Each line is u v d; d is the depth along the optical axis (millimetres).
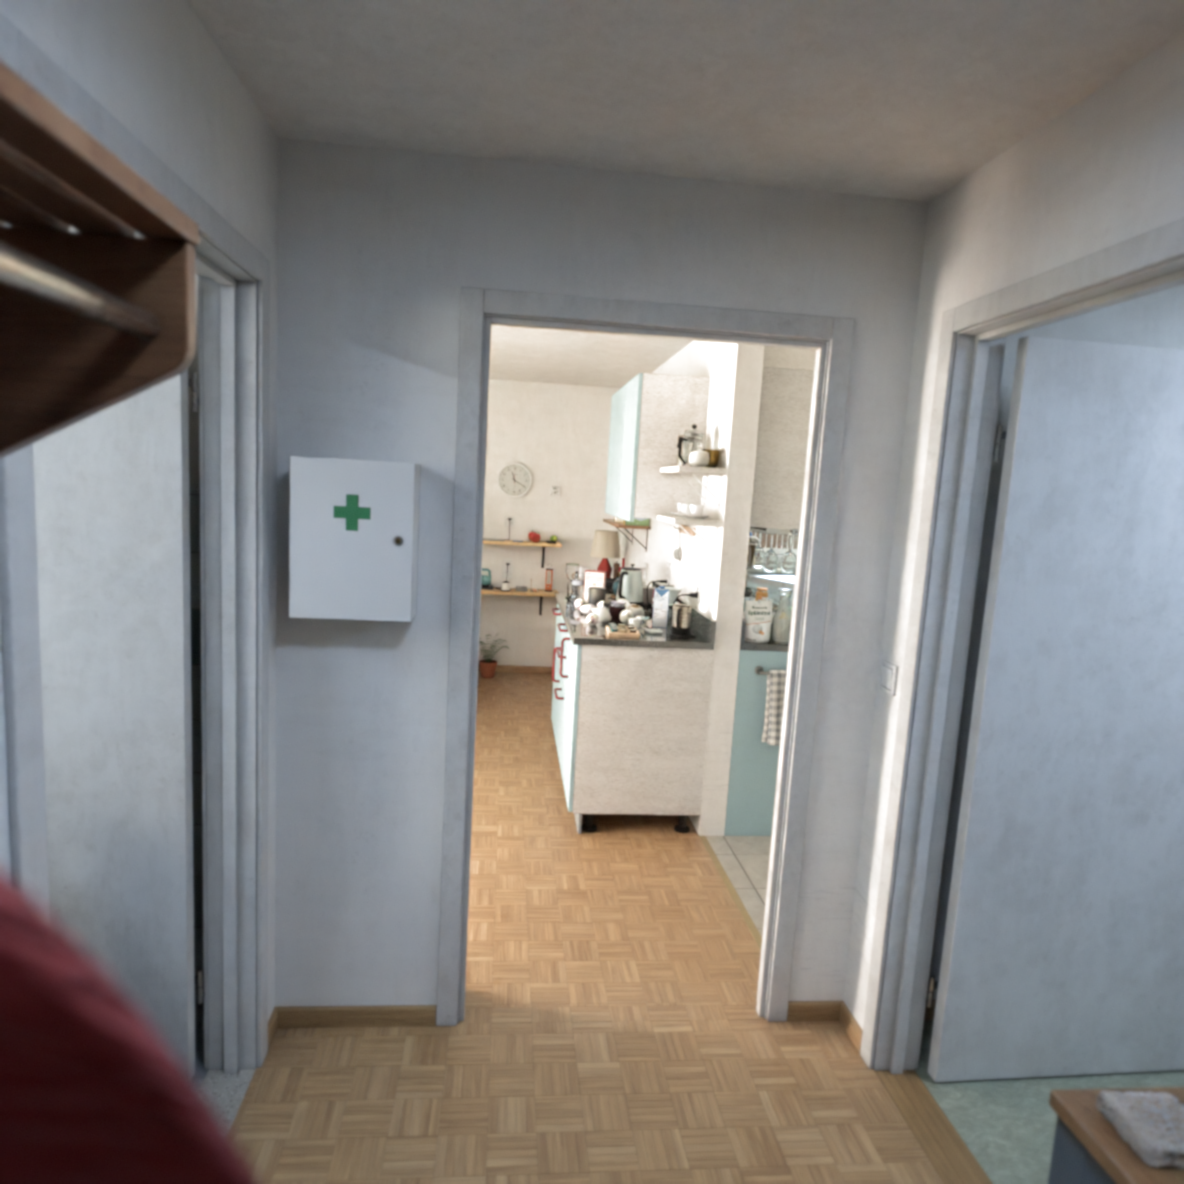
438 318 2081
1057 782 2134
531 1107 2056
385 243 2043
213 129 1567
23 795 1008
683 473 3796
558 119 1799
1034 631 2063
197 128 1490
